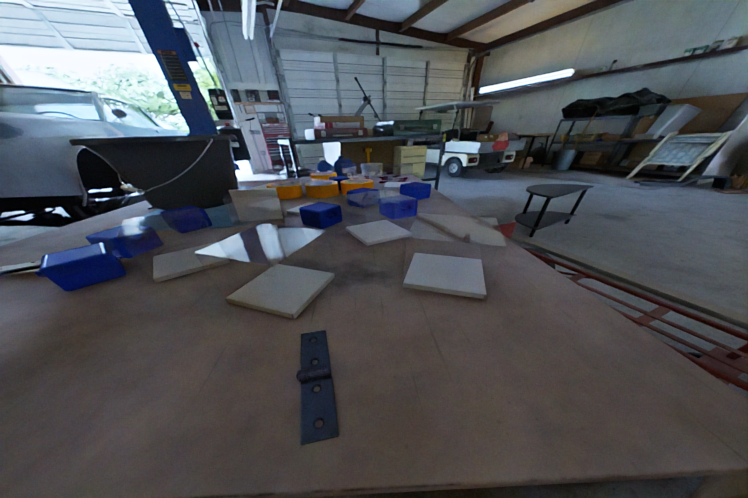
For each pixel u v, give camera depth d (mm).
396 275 347
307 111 5696
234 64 4928
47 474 150
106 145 528
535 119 6096
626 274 1413
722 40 3475
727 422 164
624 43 4399
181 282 349
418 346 230
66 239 525
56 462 156
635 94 4139
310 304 293
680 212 2449
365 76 5716
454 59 6259
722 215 2331
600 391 185
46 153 1198
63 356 234
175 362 223
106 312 293
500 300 288
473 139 4886
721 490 532
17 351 241
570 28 4987
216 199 700
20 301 319
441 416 173
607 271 1450
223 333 254
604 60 4695
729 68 3571
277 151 5535
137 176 592
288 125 5444
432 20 5285
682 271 1476
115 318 282
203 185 653
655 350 217
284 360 221
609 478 142
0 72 3846
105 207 1337
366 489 139
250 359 223
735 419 165
